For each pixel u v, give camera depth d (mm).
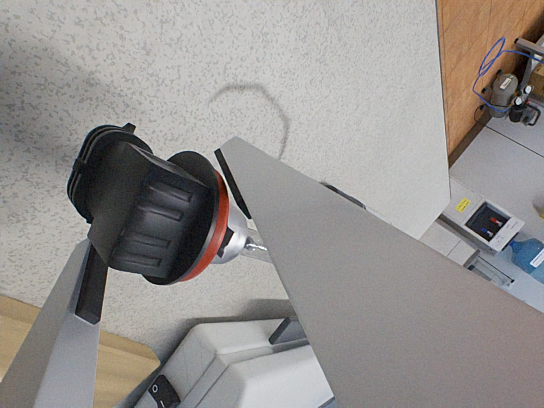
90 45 86
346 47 149
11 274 110
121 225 64
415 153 284
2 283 109
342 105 174
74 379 58
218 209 70
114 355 149
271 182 61
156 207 65
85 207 80
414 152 281
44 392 52
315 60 141
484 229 2873
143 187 62
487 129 3202
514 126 3114
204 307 206
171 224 68
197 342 193
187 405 192
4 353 109
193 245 71
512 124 3122
